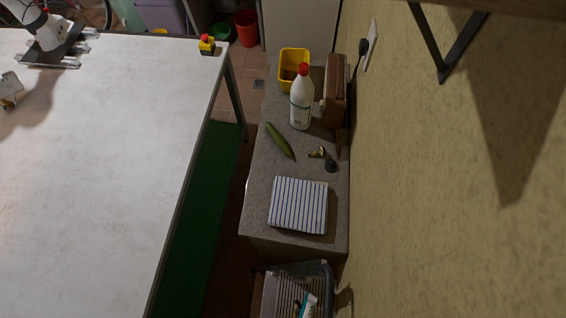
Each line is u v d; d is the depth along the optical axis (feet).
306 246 2.525
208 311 4.782
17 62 4.158
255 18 7.567
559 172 0.483
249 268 5.097
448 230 0.868
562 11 0.461
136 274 2.574
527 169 0.564
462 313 0.739
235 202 5.713
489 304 0.636
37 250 2.713
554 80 0.509
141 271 2.586
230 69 4.341
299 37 6.338
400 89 1.490
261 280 4.265
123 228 2.792
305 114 2.824
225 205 4.956
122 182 3.042
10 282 2.568
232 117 6.730
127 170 3.111
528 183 0.557
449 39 0.971
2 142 3.406
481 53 0.768
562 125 0.484
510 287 0.576
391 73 1.686
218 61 3.858
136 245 2.705
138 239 2.733
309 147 3.008
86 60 4.052
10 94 3.580
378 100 1.955
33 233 2.801
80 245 2.724
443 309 0.840
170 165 3.115
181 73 3.788
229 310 4.778
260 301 4.125
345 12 4.720
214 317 4.734
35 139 3.396
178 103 3.536
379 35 2.083
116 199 2.948
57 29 3.980
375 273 1.613
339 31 5.580
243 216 2.684
